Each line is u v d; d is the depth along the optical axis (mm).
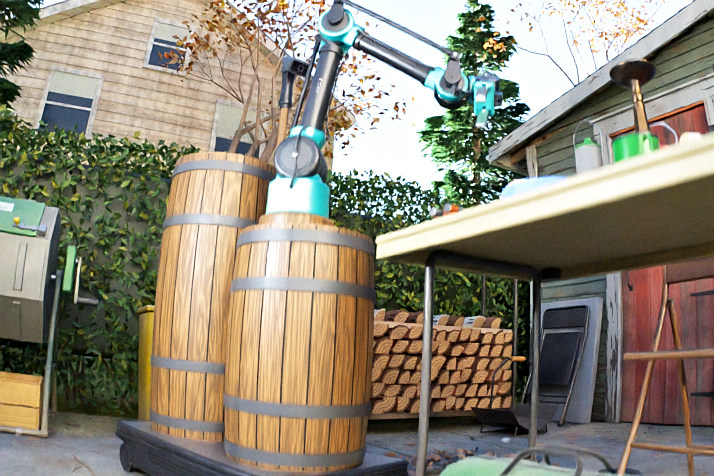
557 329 3616
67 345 2604
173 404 1435
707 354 1023
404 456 2193
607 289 3356
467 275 4011
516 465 913
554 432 2861
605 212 886
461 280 3974
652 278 3066
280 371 1177
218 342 1474
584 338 3329
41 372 2455
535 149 4176
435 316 3132
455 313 3787
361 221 3528
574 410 3246
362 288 1296
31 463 1339
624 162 694
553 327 3617
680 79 2995
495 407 3165
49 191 2681
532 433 1329
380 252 1242
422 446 1146
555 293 3807
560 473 828
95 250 2769
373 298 1349
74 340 2548
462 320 3177
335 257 1261
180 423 1416
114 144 2810
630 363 3107
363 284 1308
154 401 1486
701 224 915
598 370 3338
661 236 1029
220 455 1238
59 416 2247
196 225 1536
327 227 1271
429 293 1220
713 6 2565
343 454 1190
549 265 1418
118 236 2816
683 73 2969
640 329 3086
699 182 692
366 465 1256
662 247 1131
